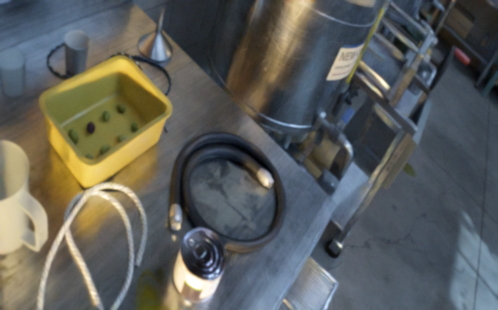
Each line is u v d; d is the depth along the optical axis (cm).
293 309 76.5
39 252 53.0
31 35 77.2
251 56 104.5
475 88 439.3
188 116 82.9
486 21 460.1
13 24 71.7
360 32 101.8
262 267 67.9
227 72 111.5
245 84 108.9
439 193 269.4
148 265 59.5
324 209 82.6
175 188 67.8
